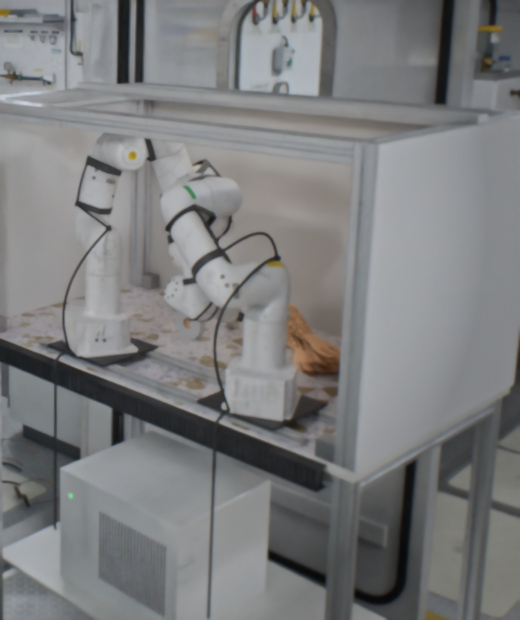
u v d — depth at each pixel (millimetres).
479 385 1965
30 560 2596
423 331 1775
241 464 2969
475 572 2152
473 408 1978
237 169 2536
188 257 1875
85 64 3131
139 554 2287
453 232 1790
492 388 2008
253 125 2479
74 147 2609
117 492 2338
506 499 3338
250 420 1856
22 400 3811
